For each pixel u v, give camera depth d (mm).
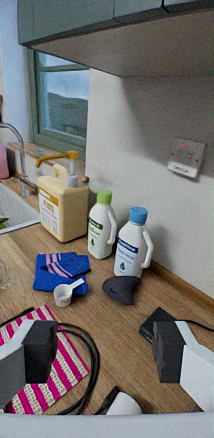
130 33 262
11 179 1261
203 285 588
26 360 73
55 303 531
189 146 480
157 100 528
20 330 80
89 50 364
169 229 618
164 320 493
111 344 454
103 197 620
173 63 373
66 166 925
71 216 728
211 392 65
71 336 459
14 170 1387
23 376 73
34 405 340
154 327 90
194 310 565
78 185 719
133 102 581
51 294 555
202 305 585
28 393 354
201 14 187
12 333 445
